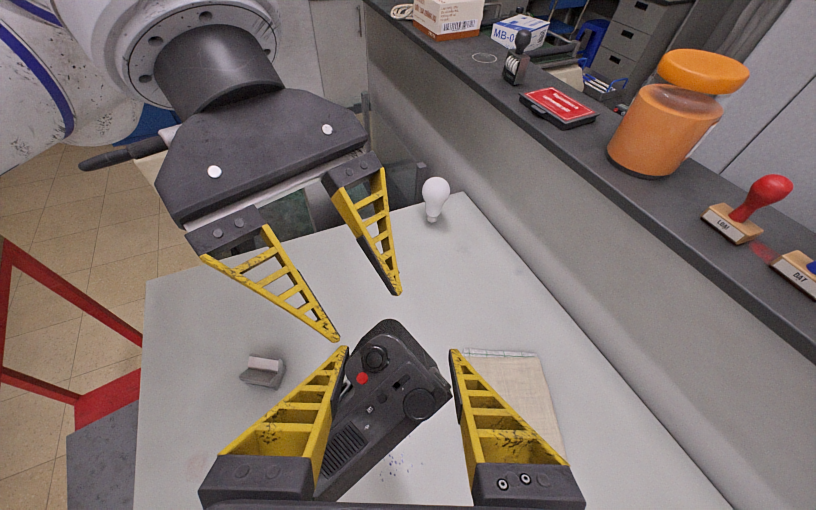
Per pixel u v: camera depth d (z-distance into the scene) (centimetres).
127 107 26.1
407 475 44.7
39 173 202.8
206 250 14.8
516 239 69.8
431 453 46.4
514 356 55.2
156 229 176.3
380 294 63.0
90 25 12.8
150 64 14.8
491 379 52.4
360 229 19.0
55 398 101.7
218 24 14.7
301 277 17.0
